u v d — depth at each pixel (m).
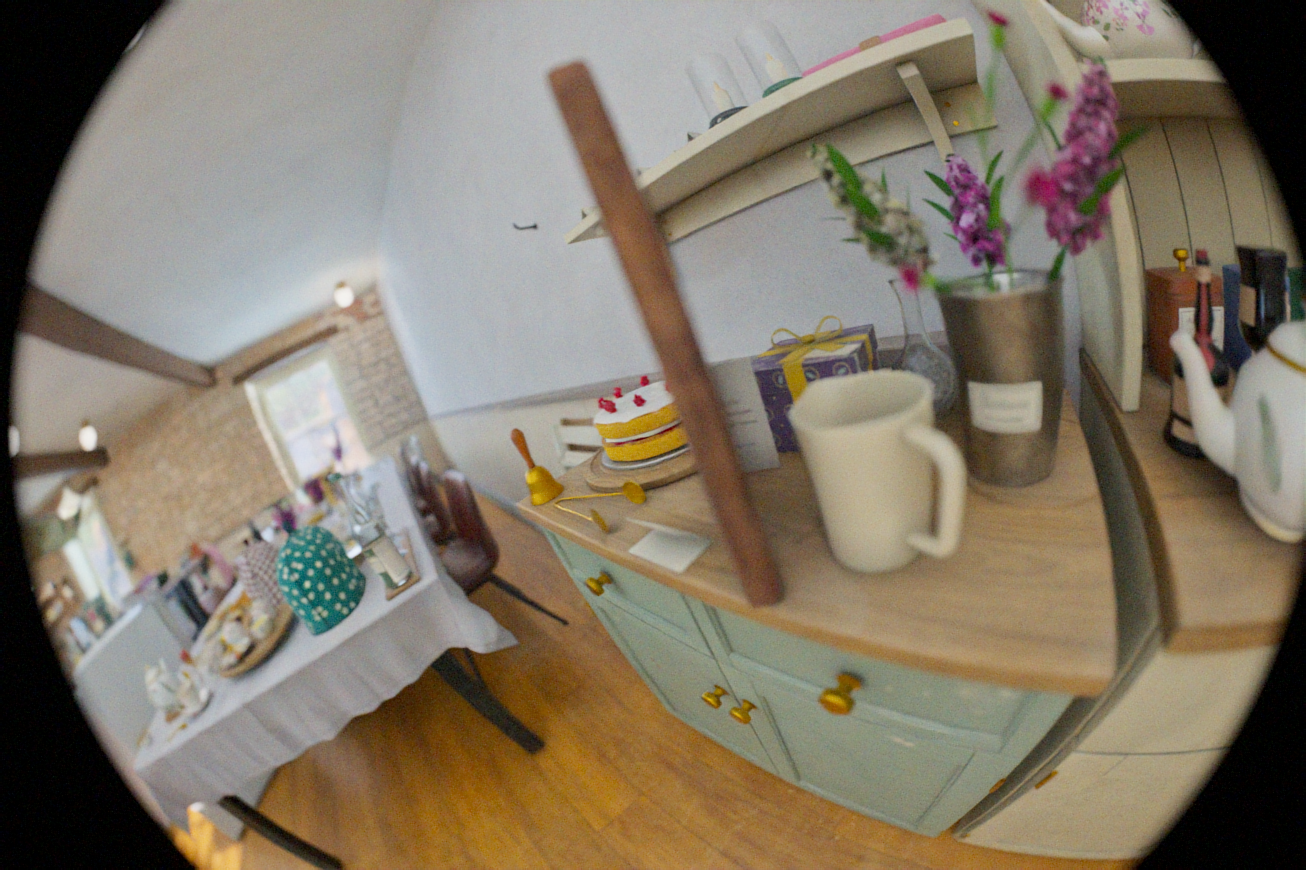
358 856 0.398
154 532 1.816
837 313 0.619
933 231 0.442
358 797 0.654
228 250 1.434
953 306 0.245
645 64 0.583
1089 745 0.102
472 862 0.491
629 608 0.566
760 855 0.467
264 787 0.513
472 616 0.763
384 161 1.883
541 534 2.463
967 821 0.292
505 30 0.736
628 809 0.671
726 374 0.452
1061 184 0.152
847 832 0.452
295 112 0.936
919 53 0.219
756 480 0.465
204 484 2.532
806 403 0.296
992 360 0.230
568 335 1.241
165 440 2.104
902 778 0.296
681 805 0.657
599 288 1.024
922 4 0.244
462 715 1.099
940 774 0.242
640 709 1.014
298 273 2.503
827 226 0.555
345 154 1.542
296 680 0.465
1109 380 0.236
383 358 4.390
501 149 1.028
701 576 0.336
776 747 0.488
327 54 0.746
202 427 2.557
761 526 0.245
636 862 0.507
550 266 1.135
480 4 0.723
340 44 0.742
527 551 2.294
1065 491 0.214
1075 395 0.370
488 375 2.003
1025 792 0.159
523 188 1.046
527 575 2.019
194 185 0.740
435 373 3.094
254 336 2.901
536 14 0.643
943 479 0.181
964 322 0.240
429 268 2.044
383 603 0.676
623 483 0.557
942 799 0.246
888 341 0.545
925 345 0.472
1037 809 0.143
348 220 2.308
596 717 1.018
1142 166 0.152
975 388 0.256
